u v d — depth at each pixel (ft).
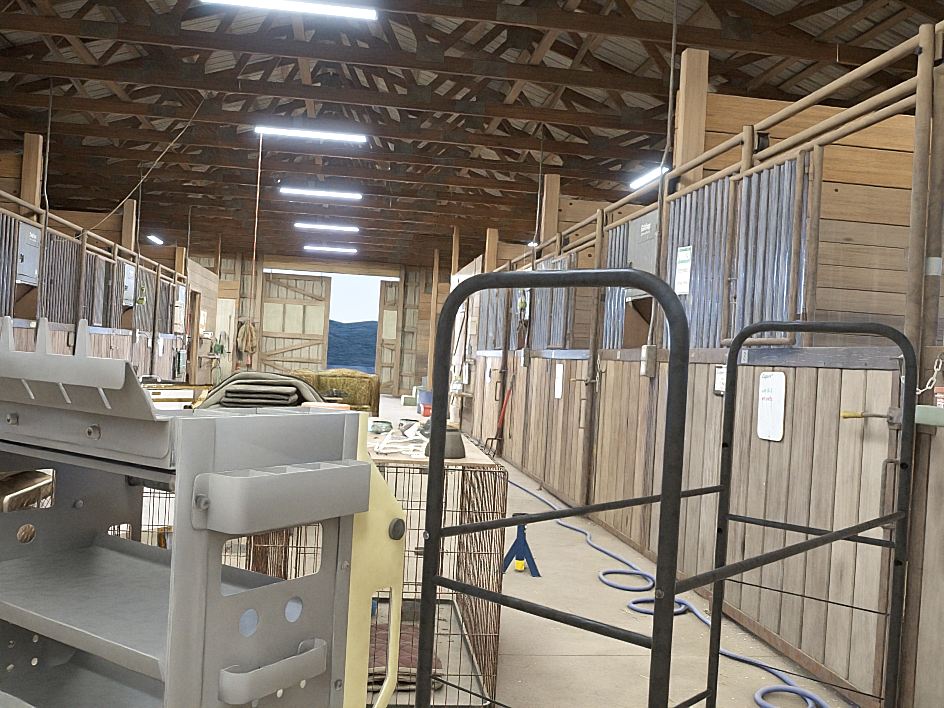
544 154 47.969
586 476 20.839
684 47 29.542
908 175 17.707
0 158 26.528
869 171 17.585
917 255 8.952
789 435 11.314
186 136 34.999
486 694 9.151
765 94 25.730
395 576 4.498
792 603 10.958
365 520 4.267
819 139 10.966
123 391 3.240
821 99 11.434
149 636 3.810
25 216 26.362
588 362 20.964
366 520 4.273
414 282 77.505
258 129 31.431
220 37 23.538
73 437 3.608
